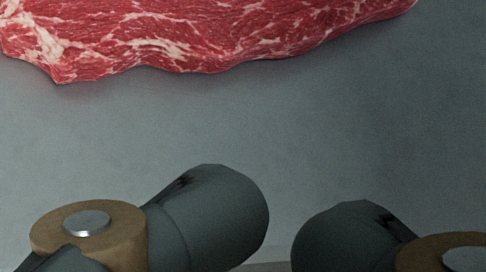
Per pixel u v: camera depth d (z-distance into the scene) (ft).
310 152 0.786
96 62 0.746
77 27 0.755
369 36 0.834
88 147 0.757
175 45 0.765
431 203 0.787
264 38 0.780
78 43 0.751
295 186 0.774
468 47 0.845
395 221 0.329
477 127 0.819
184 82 0.790
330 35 0.805
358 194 0.780
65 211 0.308
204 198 0.307
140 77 0.786
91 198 0.742
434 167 0.799
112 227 0.289
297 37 0.784
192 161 0.767
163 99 0.782
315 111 0.800
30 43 0.745
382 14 0.822
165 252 0.293
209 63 0.774
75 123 0.762
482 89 0.832
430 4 0.855
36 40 0.747
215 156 0.772
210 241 0.302
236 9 0.783
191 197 0.306
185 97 0.786
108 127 0.766
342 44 0.827
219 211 0.306
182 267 0.297
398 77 0.824
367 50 0.829
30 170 0.742
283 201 0.767
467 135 0.815
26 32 0.748
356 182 0.783
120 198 0.746
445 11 0.854
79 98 0.770
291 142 0.787
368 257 0.307
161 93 0.784
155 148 0.766
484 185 0.800
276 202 0.766
